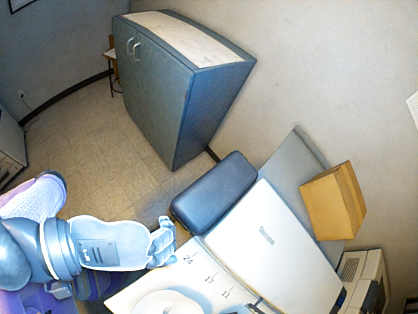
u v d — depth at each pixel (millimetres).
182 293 288
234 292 315
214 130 1207
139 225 130
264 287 267
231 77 640
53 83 1106
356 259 524
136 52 631
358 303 246
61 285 77
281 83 634
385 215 389
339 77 403
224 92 731
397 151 287
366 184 475
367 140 411
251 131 968
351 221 319
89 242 96
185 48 519
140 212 1142
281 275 289
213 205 343
